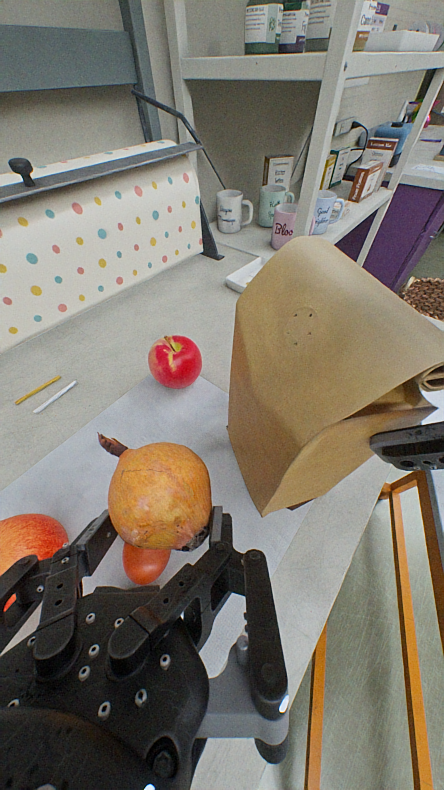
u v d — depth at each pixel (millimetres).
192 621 116
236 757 174
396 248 1217
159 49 539
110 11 457
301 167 1160
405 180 1046
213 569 121
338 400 105
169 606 99
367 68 455
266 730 75
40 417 344
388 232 1198
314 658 730
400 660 814
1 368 402
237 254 628
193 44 583
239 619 216
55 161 500
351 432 122
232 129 776
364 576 947
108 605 107
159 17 513
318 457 142
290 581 232
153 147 440
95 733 56
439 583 364
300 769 692
